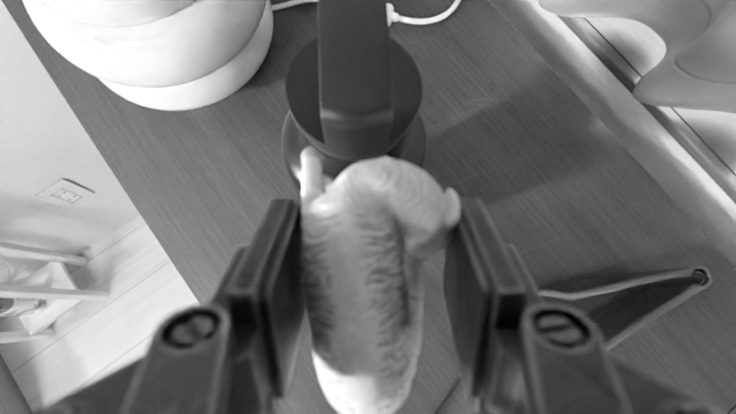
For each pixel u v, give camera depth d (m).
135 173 0.390
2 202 0.863
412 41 0.438
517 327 0.075
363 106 0.127
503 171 0.409
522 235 0.394
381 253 0.092
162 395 0.056
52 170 0.883
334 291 0.090
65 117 0.792
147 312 1.202
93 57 0.282
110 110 0.403
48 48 0.416
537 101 0.429
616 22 0.439
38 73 0.683
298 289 0.102
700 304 0.387
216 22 0.289
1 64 0.630
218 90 0.351
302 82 0.155
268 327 0.077
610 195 0.408
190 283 0.369
